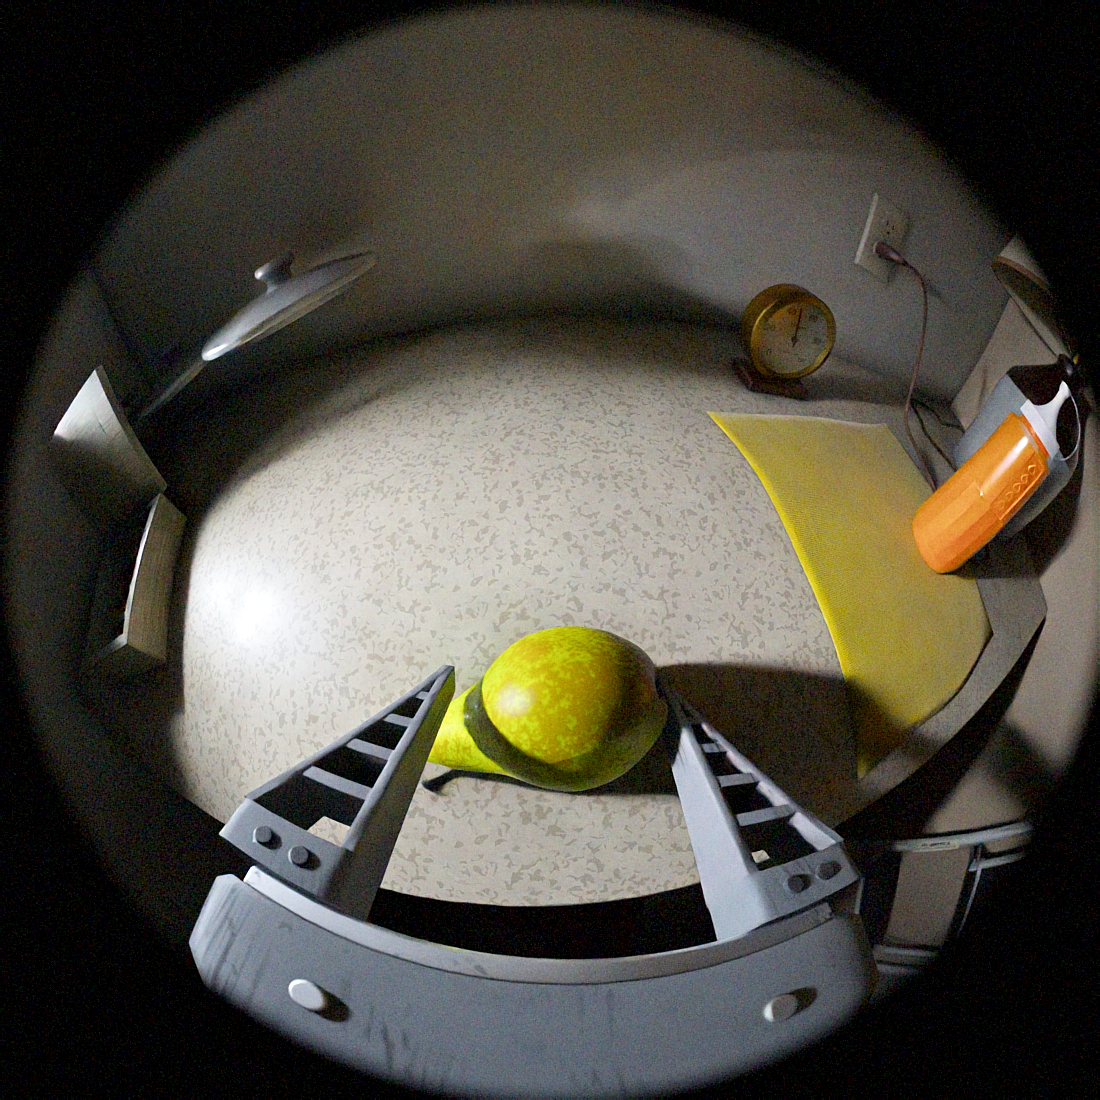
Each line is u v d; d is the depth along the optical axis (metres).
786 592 0.161
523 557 0.173
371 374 0.266
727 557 0.172
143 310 0.123
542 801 0.117
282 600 0.159
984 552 0.171
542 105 0.110
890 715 0.119
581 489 0.193
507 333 0.290
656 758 0.126
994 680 0.107
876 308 0.240
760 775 0.066
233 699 0.127
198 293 0.164
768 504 0.190
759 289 0.269
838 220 0.159
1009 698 0.173
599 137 0.141
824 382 0.277
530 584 0.166
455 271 0.259
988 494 0.096
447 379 0.252
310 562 0.171
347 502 0.192
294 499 0.195
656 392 0.241
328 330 0.283
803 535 0.177
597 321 0.304
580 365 0.258
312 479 0.203
